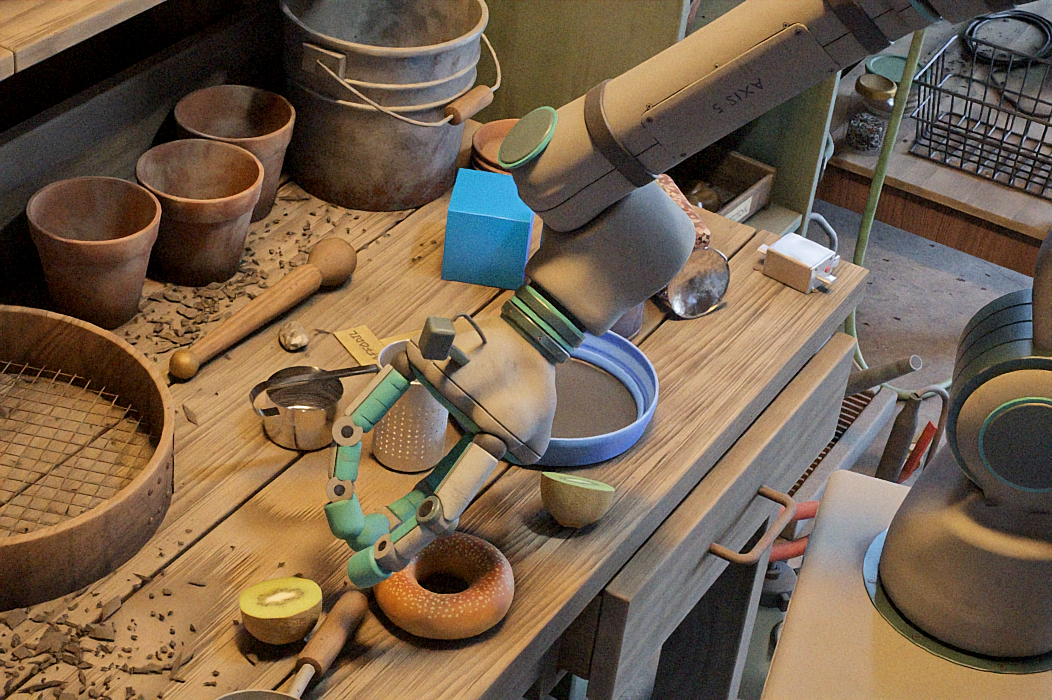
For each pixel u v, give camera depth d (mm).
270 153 1818
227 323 1685
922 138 3598
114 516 1424
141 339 1697
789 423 1777
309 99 1860
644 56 1998
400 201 1909
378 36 1990
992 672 1392
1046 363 1296
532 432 1371
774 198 2616
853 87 3751
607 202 1348
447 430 1637
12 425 1582
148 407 1574
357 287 1798
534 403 1367
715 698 2210
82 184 1712
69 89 1898
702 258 1800
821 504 1541
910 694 1365
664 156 1316
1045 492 1334
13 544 1375
